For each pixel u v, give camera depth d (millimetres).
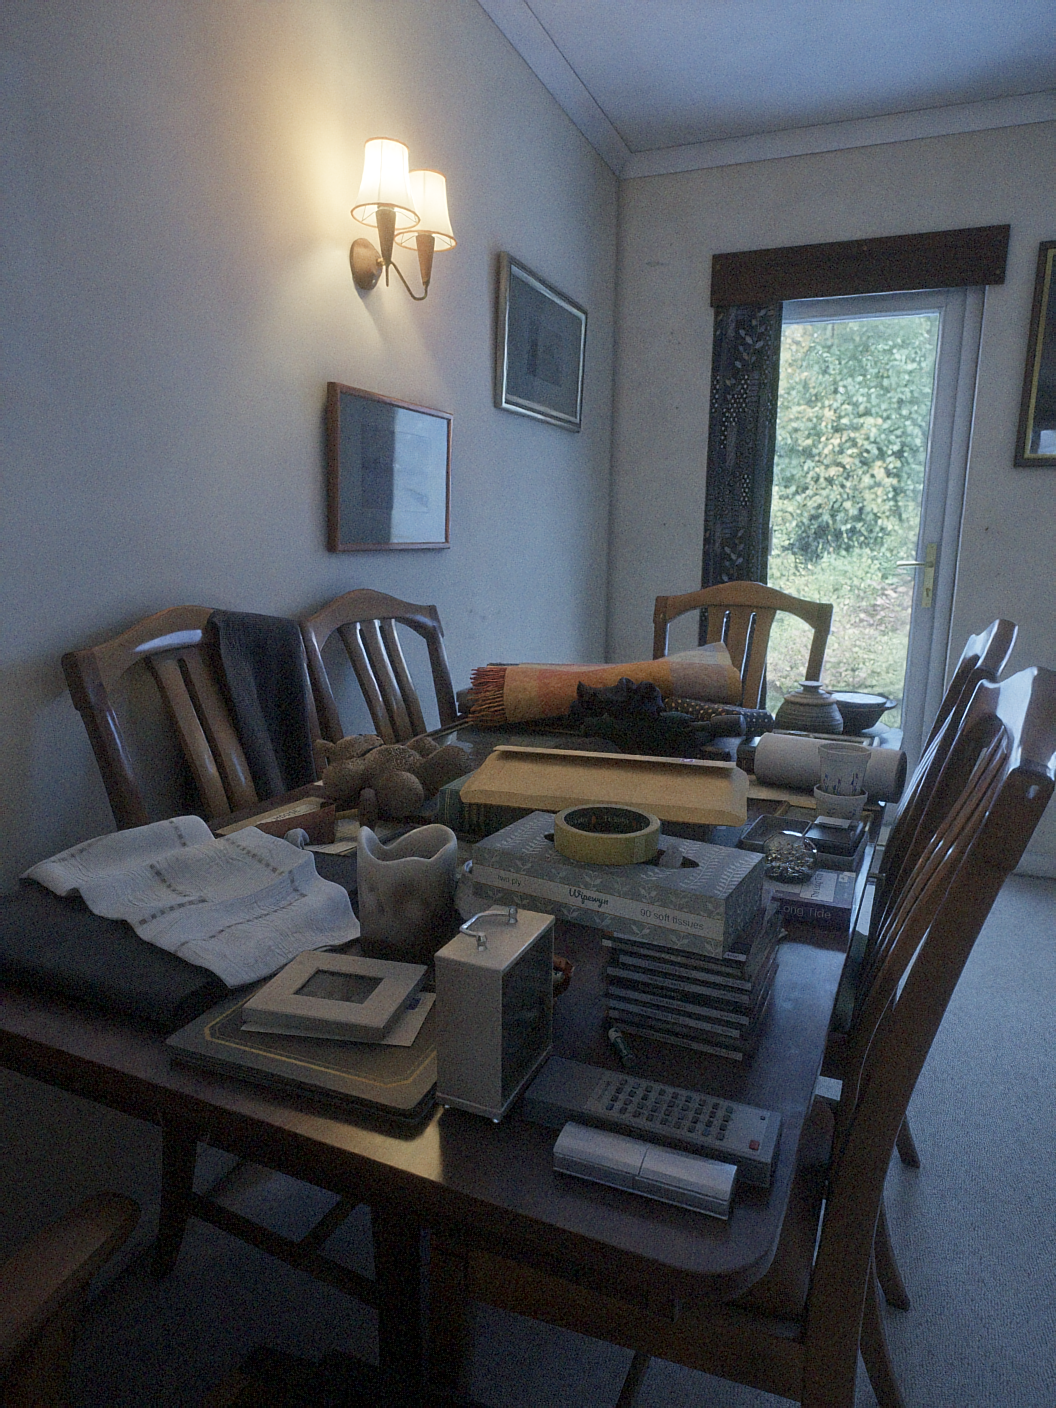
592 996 827
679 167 3185
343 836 1241
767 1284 876
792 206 3080
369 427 1872
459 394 2272
